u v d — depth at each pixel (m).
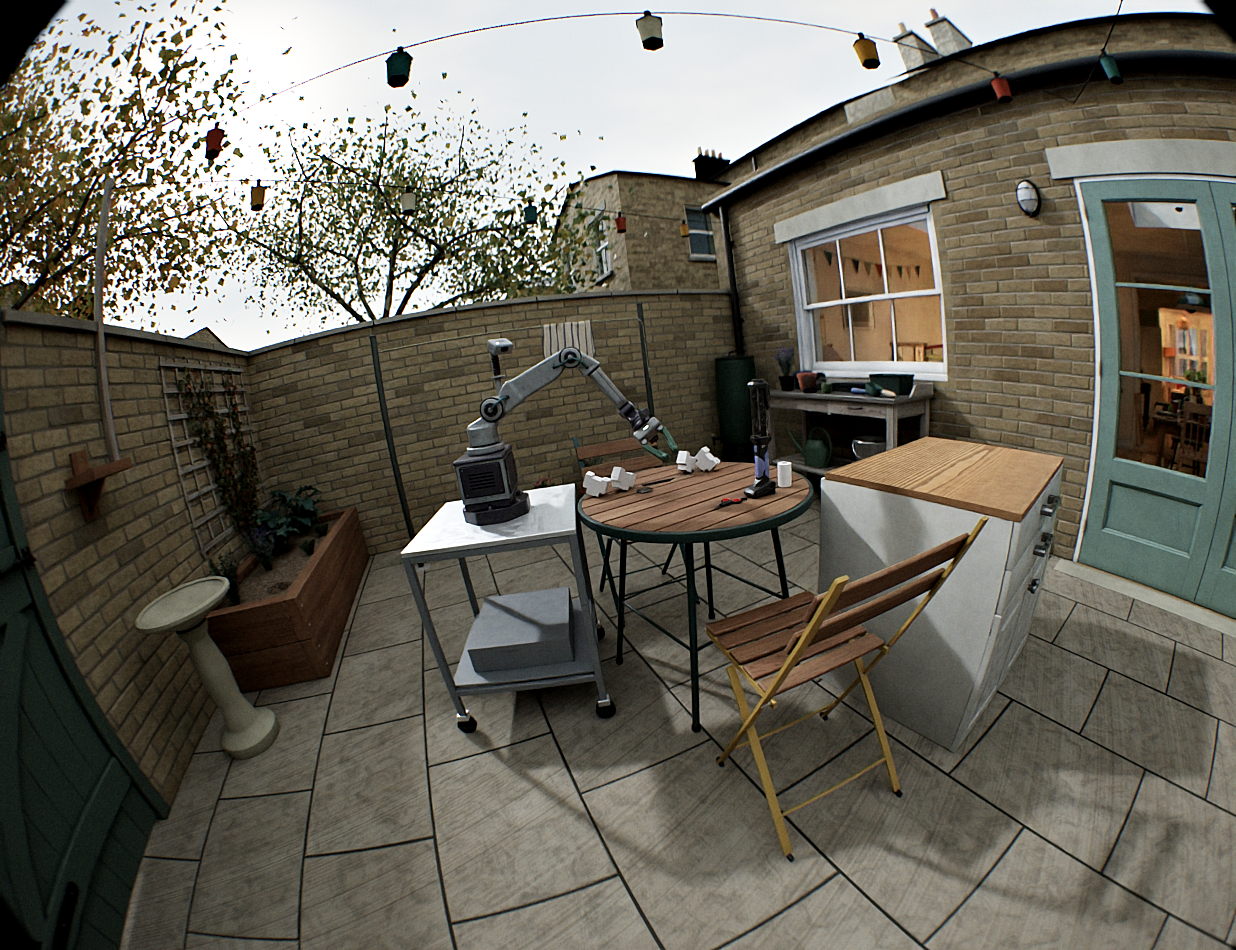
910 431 2.737
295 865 0.758
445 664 1.319
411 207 1.782
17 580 0.383
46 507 0.567
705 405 4.265
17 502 0.420
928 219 2.147
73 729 0.466
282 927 0.543
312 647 1.654
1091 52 0.584
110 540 0.922
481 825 1.017
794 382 3.510
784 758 1.167
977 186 1.707
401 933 0.642
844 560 1.298
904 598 0.787
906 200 2.176
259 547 2.020
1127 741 0.691
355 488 3.116
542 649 1.425
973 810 0.786
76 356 0.714
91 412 0.839
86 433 0.811
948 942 0.470
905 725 1.160
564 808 1.082
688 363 4.095
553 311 3.479
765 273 3.642
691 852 0.906
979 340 2.081
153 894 0.399
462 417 3.371
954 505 0.937
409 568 1.213
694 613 1.284
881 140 2.134
